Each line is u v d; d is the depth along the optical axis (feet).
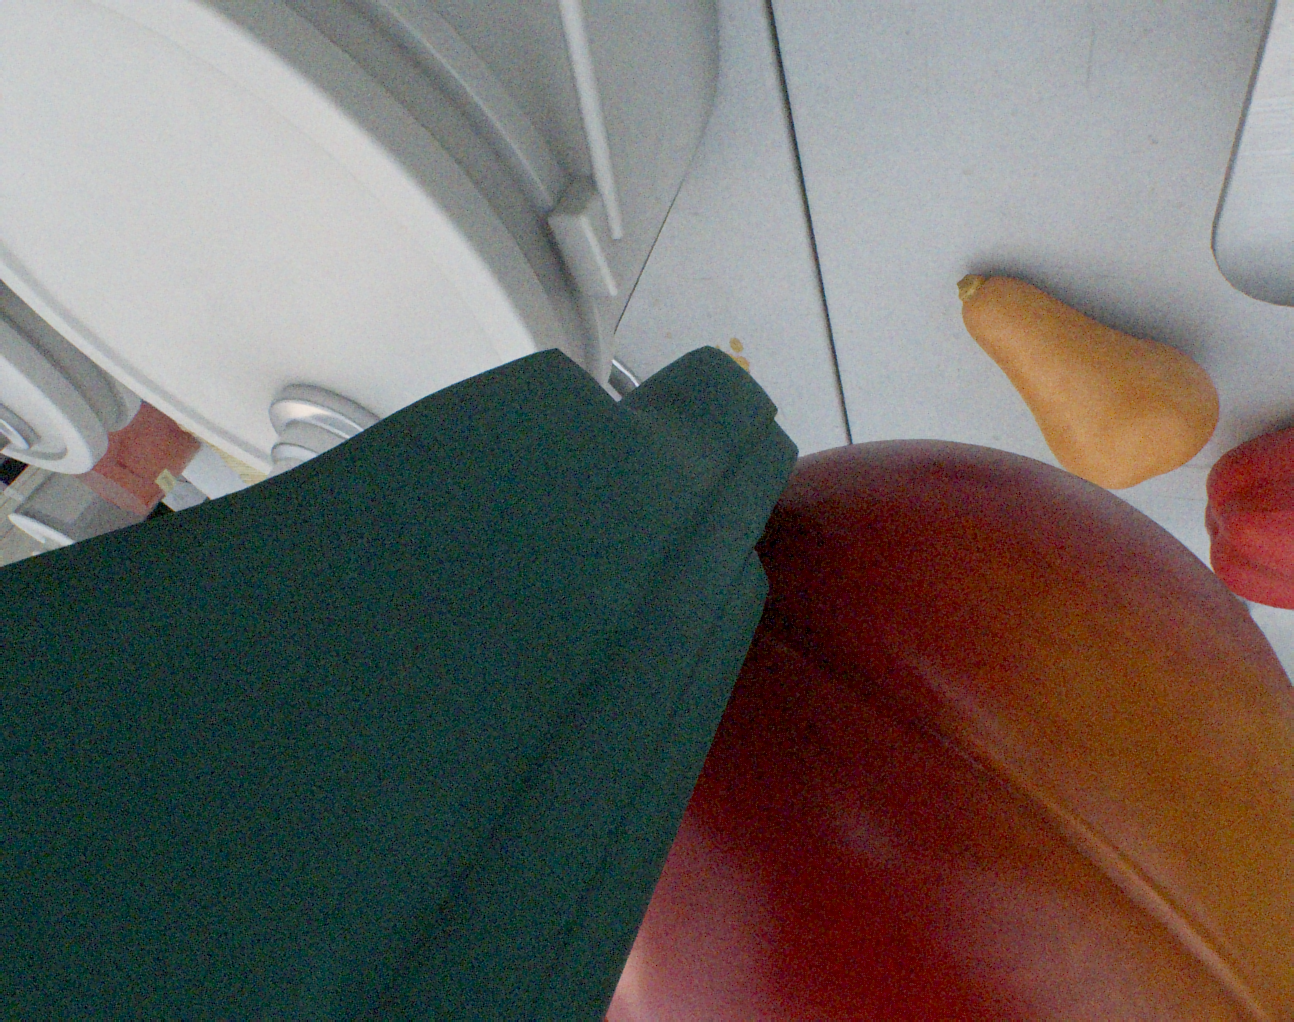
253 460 1.081
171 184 0.656
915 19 0.912
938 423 1.436
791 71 1.013
